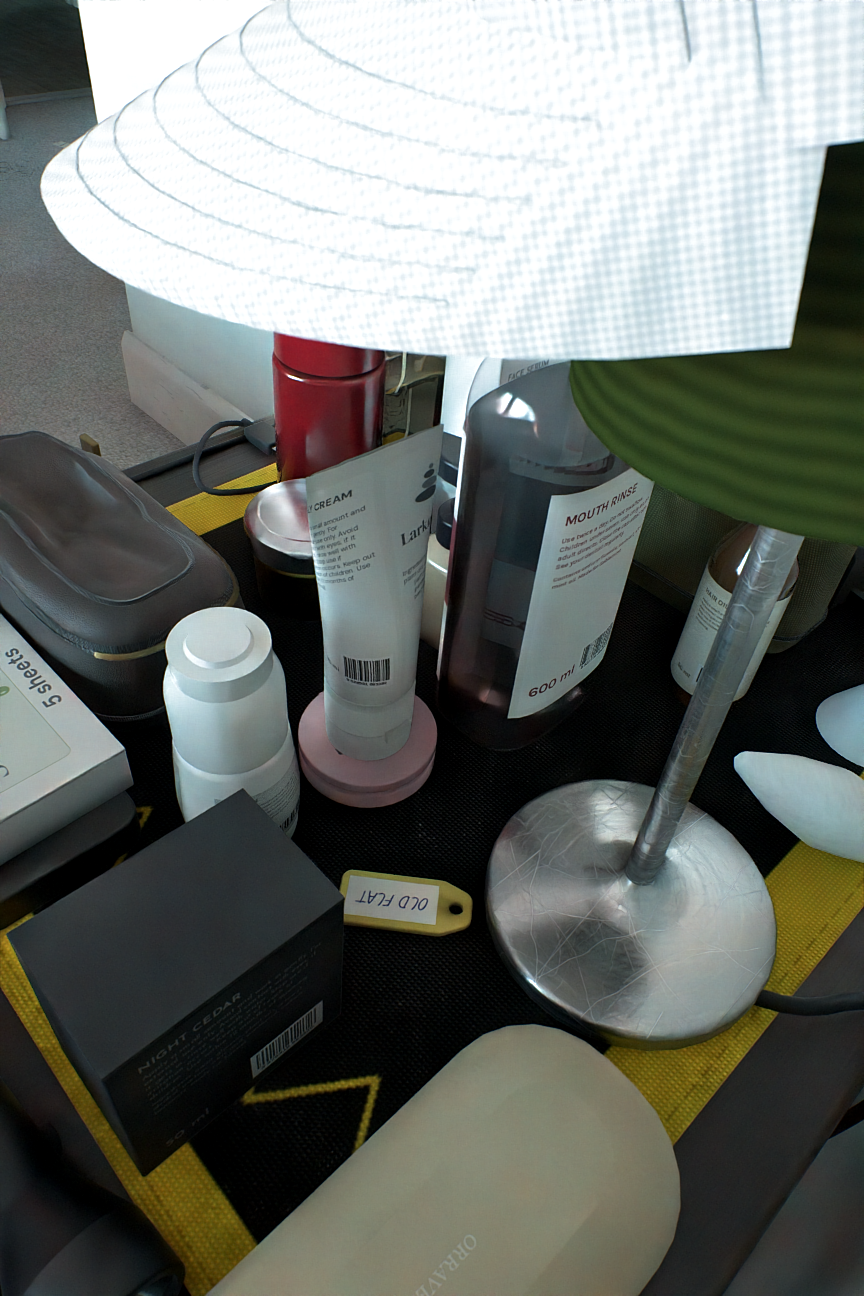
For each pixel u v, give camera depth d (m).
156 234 0.139
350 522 0.289
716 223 0.097
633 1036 0.295
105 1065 0.216
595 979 0.305
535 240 0.106
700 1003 0.303
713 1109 0.293
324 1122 0.280
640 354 0.110
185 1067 0.242
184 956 0.237
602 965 0.308
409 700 0.350
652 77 0.093
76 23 3.955
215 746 0.290
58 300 2.028
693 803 0.380
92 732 0.335
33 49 3.583
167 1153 0.266
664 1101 0.292
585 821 0.351
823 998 0.308
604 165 0.099
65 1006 0.225
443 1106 0.236
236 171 0.130
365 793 0.360
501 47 0.103
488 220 0.108
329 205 0.120
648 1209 0.223
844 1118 0.389
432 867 0.349
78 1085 0.282
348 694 0.336
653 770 0.391
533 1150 0.228
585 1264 0.213
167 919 0.244
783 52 0.084
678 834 0.349
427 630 0.428
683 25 0.088
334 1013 0.300
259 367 1.379
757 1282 0.431
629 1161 0.229
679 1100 0.293
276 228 0.125
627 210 0.100
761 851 0.365
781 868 0.359
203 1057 0.246
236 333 1.384
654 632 0.456
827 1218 0.392
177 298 0.139
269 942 0.242
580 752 0.396
